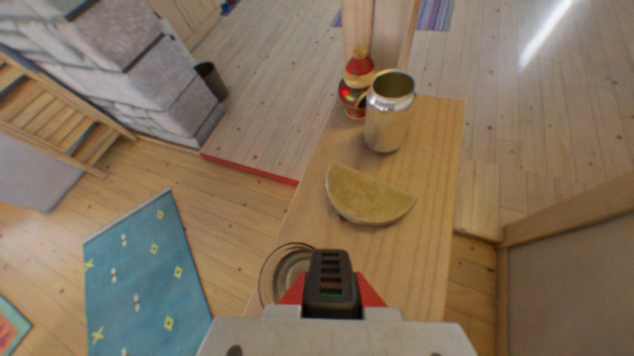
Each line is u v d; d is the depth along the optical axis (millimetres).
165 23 1526
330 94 1711
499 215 1099
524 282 870
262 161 1522
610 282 575
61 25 944
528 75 1464
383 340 87
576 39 1534
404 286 281
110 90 1335
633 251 543
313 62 1935
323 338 89
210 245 1363
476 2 1922
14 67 1344
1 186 1483
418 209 323
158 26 1219
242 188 1518
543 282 781
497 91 1448
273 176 1450
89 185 1797
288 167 1460
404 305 271
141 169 1777
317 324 94
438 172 344
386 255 301
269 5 2582
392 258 298
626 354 505
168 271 1326
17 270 1532
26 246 1617
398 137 336
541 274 799
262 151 1564
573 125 1248
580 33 1553
